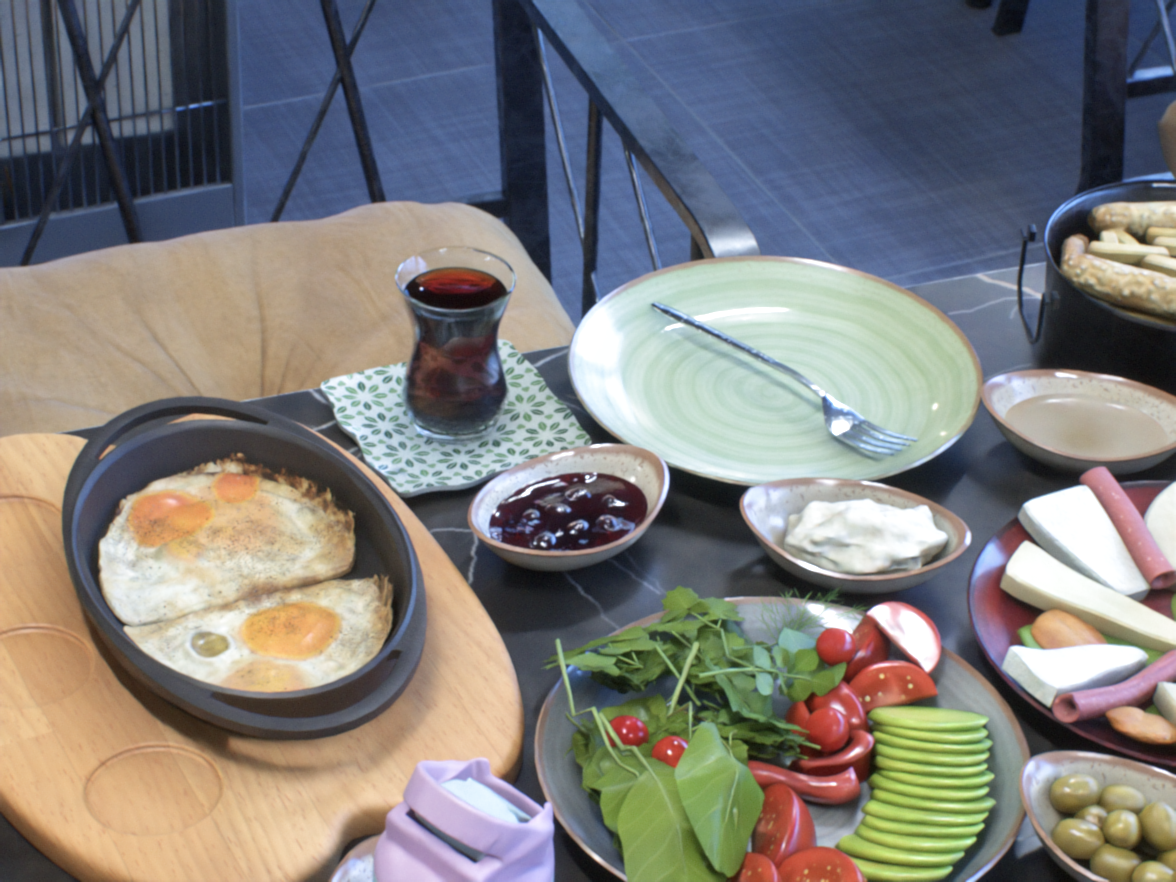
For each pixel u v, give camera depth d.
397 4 3.635
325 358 2.112
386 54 3.525
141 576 1.437
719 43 3.577
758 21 3.629
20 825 1.314
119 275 2.163
